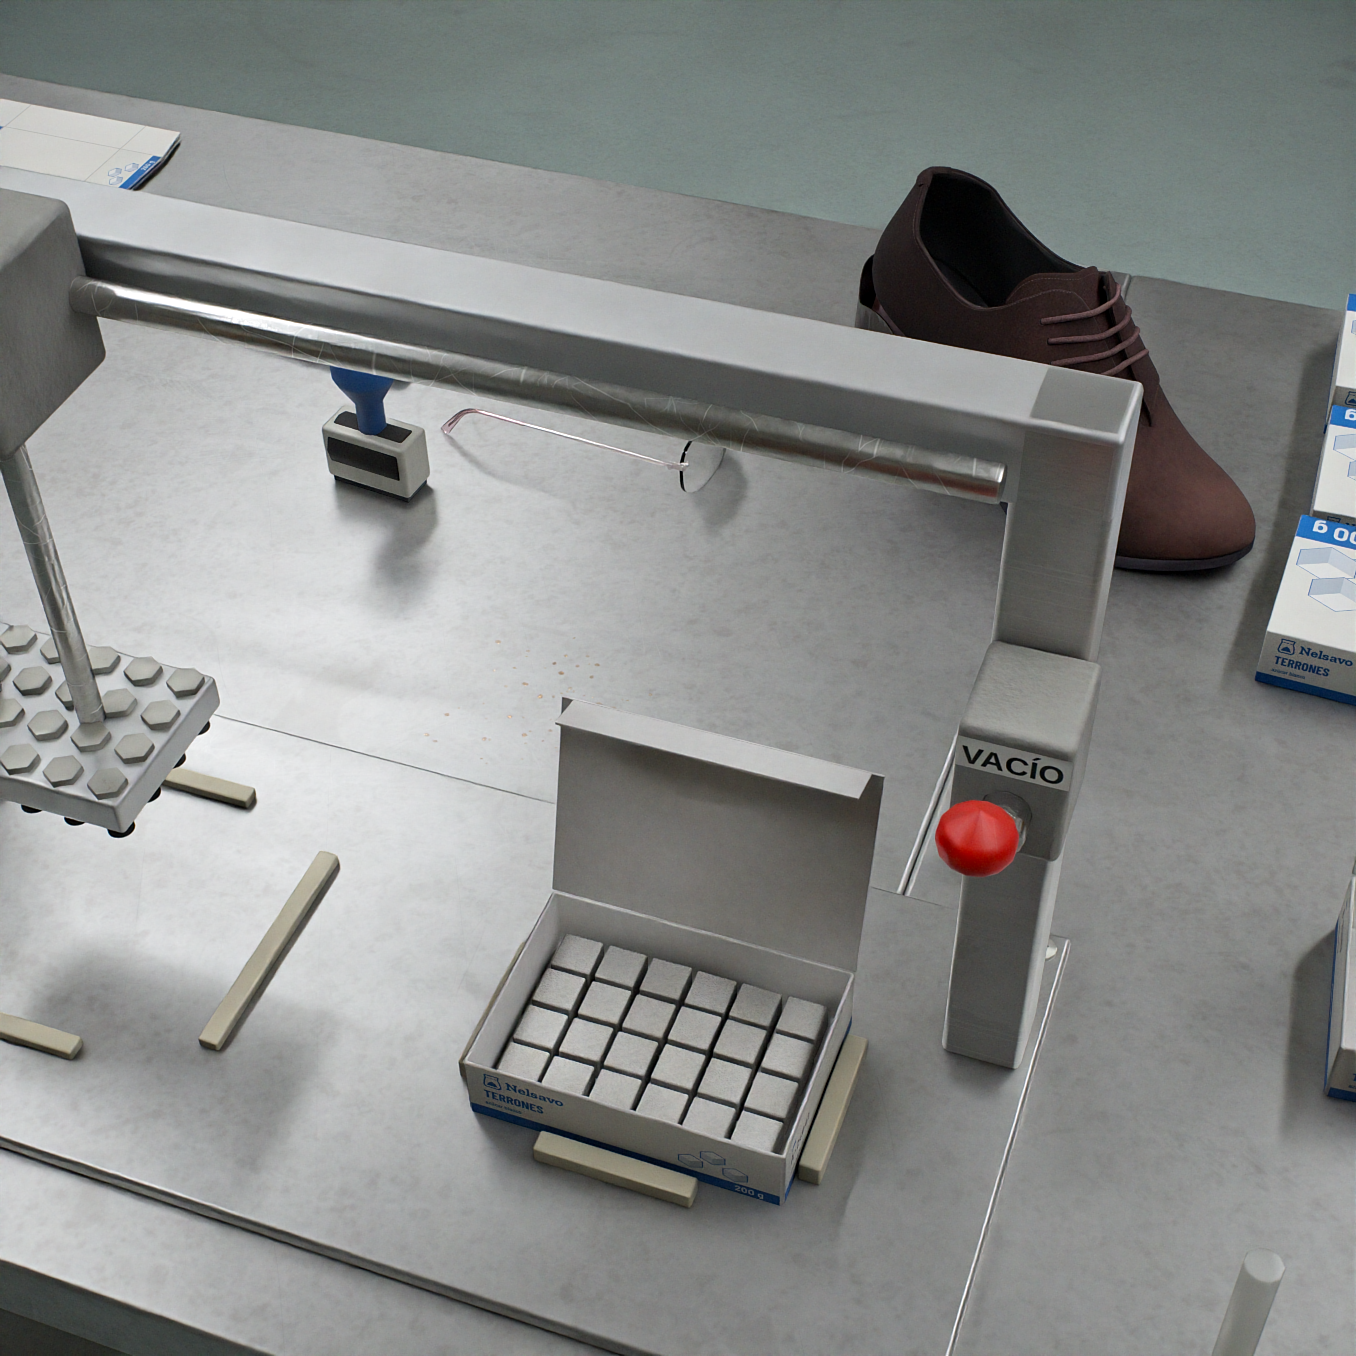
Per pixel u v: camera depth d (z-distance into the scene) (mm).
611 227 1195
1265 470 1022
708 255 1172
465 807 855
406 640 941
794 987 768
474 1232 711
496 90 3069
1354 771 873
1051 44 3148
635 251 1176
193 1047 769
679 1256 703
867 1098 748
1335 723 894
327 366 1099
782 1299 690
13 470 653
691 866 754
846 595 959
